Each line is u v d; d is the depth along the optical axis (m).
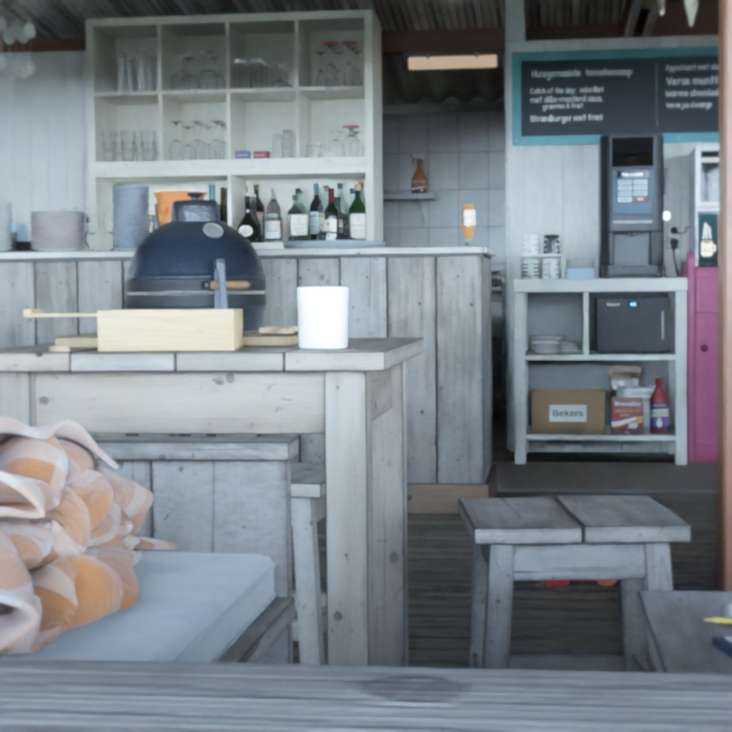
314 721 0.081
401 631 2.872
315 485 3.021
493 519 2.541
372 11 7.600
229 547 2.215
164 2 8.010
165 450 2.184
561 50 7.721
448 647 3.595
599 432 7.297
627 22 7.486
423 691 0.087
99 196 7.858
